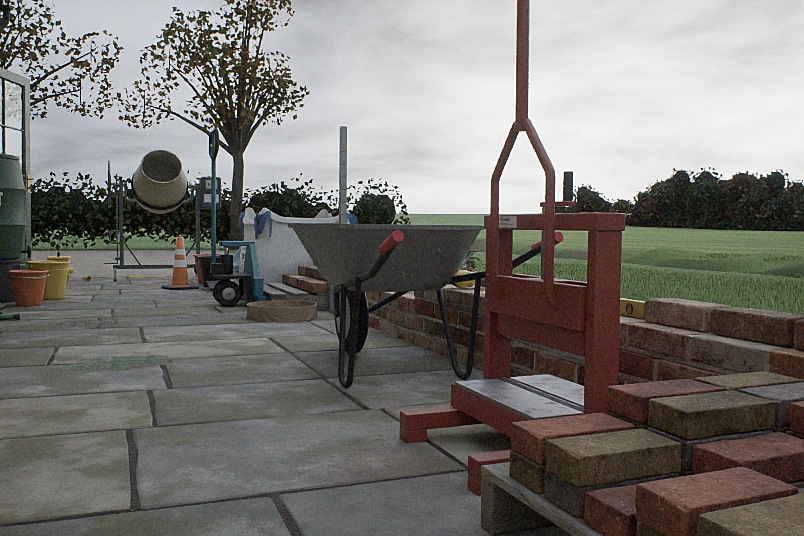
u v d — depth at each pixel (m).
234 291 5.034
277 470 1.664
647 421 1.281
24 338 3.523
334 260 2.643
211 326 4.044
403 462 1.732
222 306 5.048
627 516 0.995
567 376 2.310
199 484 1.564
